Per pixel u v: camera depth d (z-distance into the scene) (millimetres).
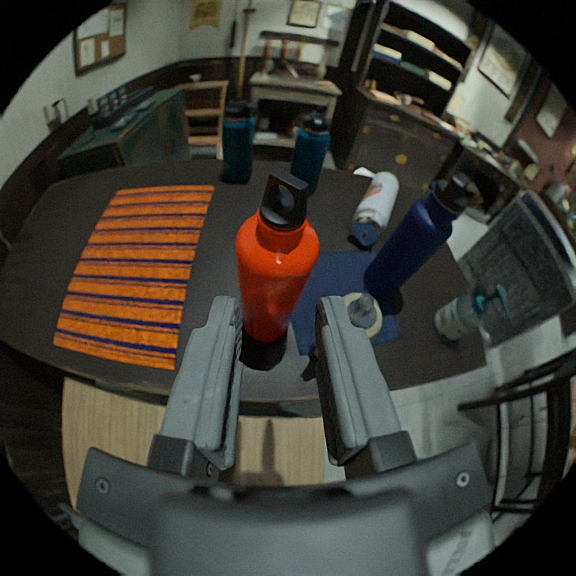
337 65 1304
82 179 479
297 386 318
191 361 69
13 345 214
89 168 538
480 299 311
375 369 68
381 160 1643
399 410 1022
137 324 316
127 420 291
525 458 767
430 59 1026
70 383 286
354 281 423
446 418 1008
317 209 507
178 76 1263
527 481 513
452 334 358
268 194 153
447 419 1004
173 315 336
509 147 1574
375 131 1408
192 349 73
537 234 736
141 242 392
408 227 281
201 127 1743
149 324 321
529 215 748
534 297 831
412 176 1756
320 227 479
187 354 71
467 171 2155
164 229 415
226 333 82
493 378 1165
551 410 383
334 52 1188
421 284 449
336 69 1341
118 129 518
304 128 385
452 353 377
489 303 1194
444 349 380
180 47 995
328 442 68
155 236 403
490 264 1126
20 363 342
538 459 711
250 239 177
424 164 1620
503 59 586
